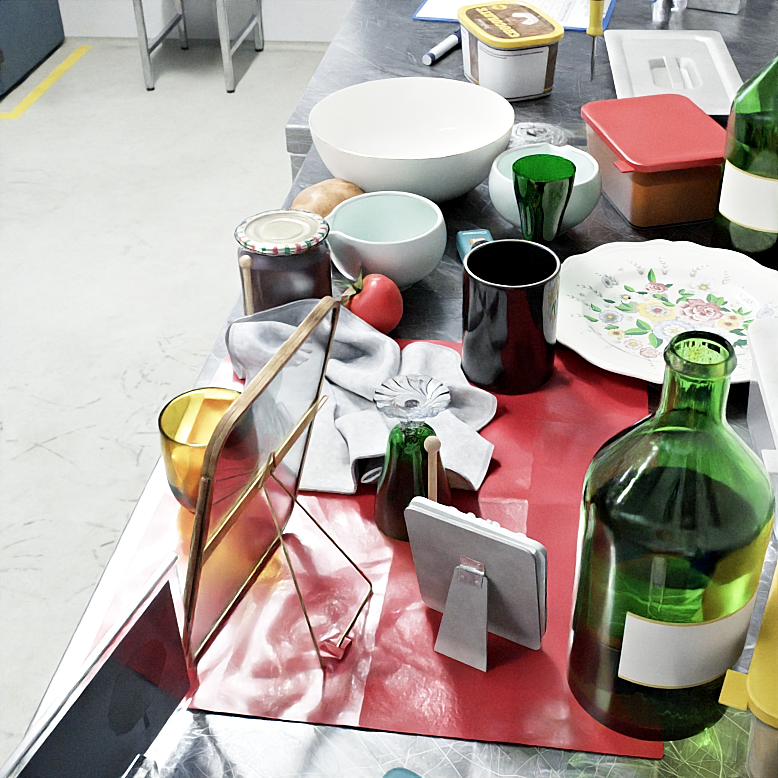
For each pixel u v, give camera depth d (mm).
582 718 749
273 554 880
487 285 976
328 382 1047
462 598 770
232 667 792
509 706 758
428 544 767
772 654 676
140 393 2538
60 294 2891
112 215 3233
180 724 755
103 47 4366
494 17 1607
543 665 786
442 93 1427
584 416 1009
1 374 2612
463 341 1043
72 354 2670
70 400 2524
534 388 1039
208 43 4335
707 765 719
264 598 842
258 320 1066
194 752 737
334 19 4213
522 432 993
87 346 2696
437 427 978
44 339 2725
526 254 1039
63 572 2093
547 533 892
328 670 786
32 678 1895
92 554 2130
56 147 3624
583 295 1144
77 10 4340
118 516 2213
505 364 1017
